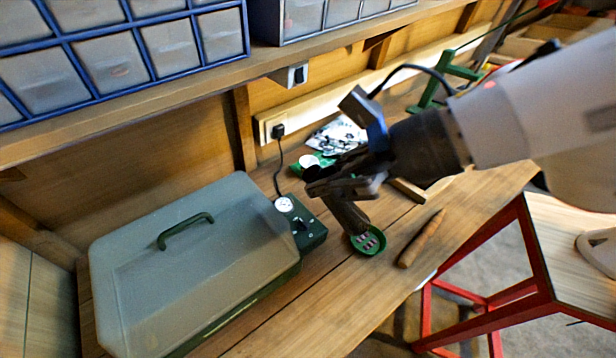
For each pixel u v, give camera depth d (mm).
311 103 779
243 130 695
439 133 216
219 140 717
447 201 676
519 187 692
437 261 562
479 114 196
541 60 185
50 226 587
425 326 1098
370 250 588
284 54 382
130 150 582
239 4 336
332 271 564
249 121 687
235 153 788
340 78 852
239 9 341
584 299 531
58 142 279
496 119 189
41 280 542
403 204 680
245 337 485
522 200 735
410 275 544
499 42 1385
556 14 1412
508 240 1489
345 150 787
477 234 907
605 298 530
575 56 167
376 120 253
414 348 1106
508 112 184
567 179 226
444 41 1026
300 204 634
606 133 165
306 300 524
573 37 1214
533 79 178
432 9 518
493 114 190
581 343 1118
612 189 207
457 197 683
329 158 832
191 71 349
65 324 546
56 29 248
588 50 163
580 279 560
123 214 686
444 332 914
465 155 215
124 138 557
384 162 251
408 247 568
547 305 559
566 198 249
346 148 798
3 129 272
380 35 694
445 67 855
